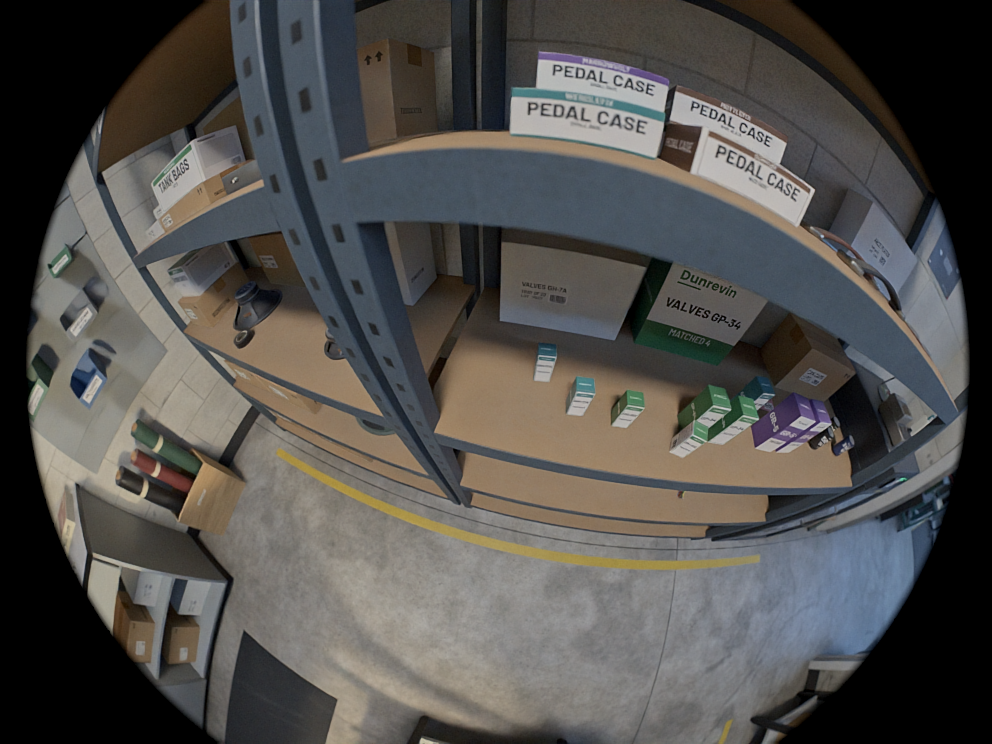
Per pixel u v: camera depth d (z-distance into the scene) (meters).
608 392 0.466
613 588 0.844
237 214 0.152
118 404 0.377
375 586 0.835
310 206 0.155
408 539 0.992
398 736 0.334
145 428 0.482
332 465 1.184
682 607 0.725
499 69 0.270
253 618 0.570
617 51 0.214
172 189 0.219
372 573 0.872
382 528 1.012
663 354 0.530
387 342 0.247
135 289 0.421
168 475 0.568
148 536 0.355
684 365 0.511
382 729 0.347
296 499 1.039
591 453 0.392
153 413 0.581
